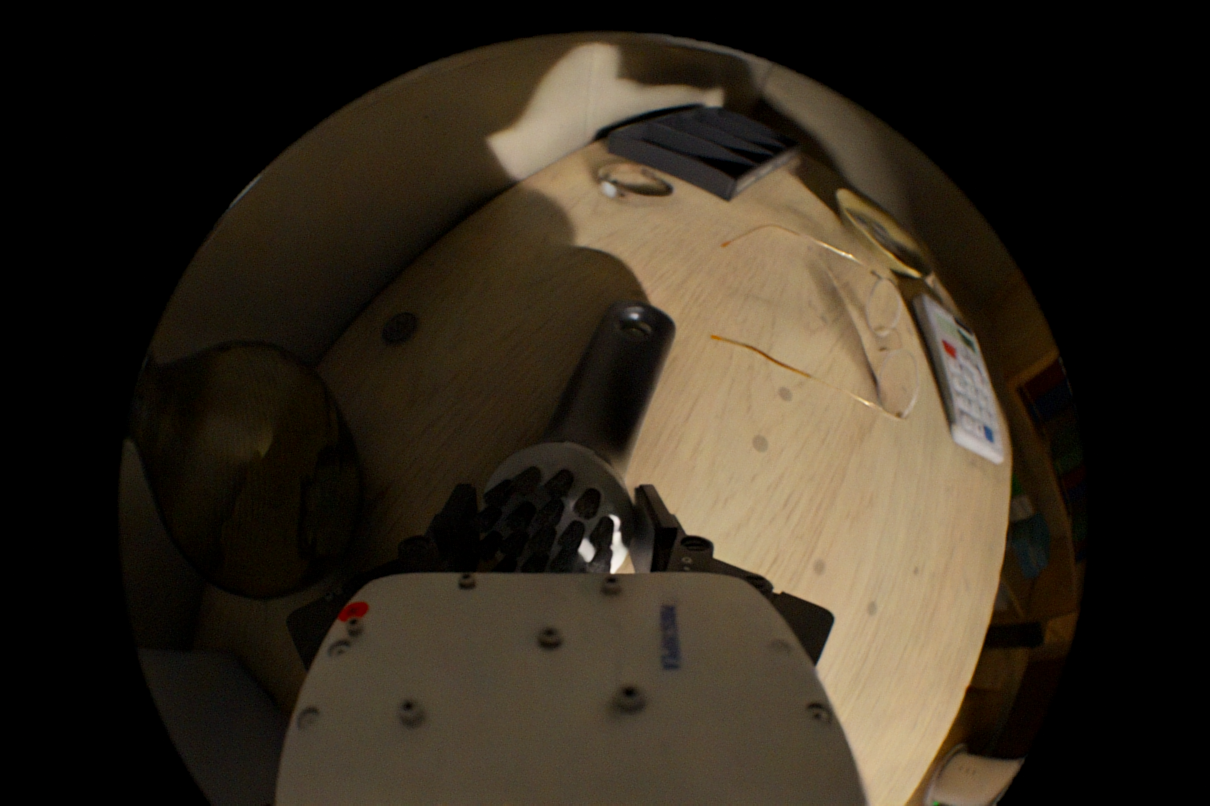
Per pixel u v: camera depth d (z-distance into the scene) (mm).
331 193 112
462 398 198
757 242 236
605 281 217
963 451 223
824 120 323
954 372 219
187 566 144
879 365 225
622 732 50
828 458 207
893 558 201
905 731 182
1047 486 549
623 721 52
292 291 142
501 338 205
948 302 262
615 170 238
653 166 243
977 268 366
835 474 206
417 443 192
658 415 203
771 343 218
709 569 111
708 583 92
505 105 146
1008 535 671
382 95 61
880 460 211
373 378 196
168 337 61
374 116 79
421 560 107
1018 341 296
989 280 356
